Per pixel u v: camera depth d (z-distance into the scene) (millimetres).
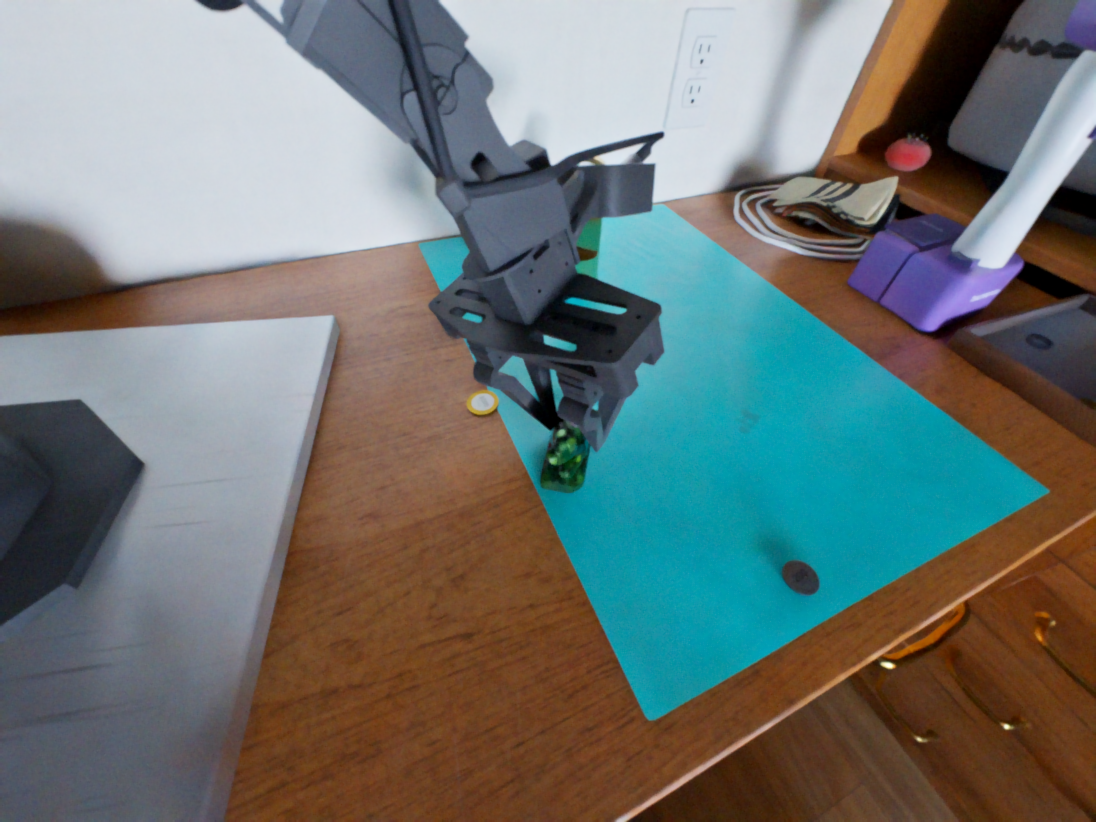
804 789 913
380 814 196
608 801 202
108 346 362
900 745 971
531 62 457
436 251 520
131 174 391
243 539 258
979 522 307
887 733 984
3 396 322
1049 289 788
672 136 581
